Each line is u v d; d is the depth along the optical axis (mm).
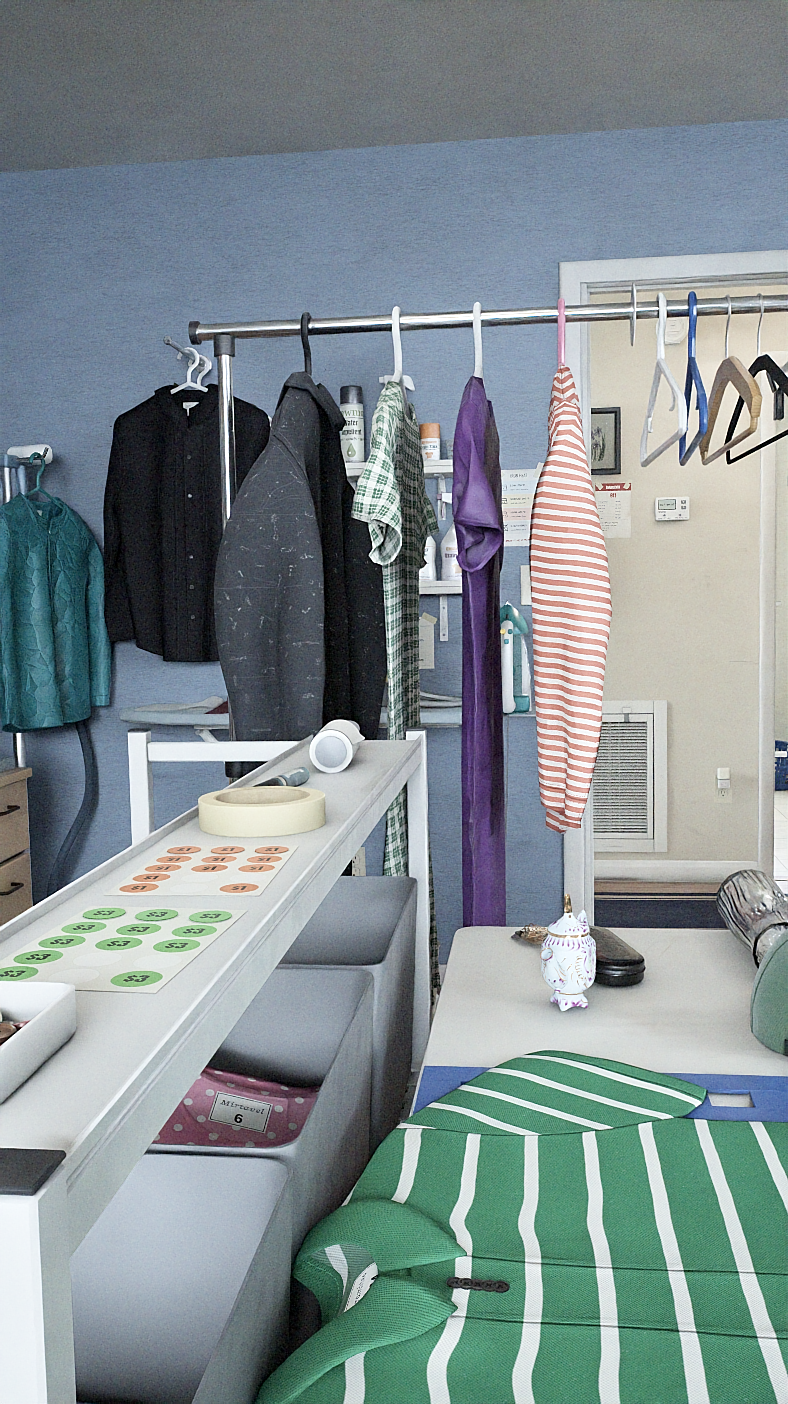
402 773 1324
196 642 3369
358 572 2066
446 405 3384
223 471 1841
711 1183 850
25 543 3154
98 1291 790
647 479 4708
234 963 591
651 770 4797
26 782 3339
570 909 1240
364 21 2619
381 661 2085
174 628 3354
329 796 1115
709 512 4689
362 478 1565
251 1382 651
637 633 4765
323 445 1819
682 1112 969
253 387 3449
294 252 3401
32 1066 464
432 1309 690
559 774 1610
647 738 4788
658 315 1742
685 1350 663
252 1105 1023
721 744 4761
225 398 1830
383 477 1563
